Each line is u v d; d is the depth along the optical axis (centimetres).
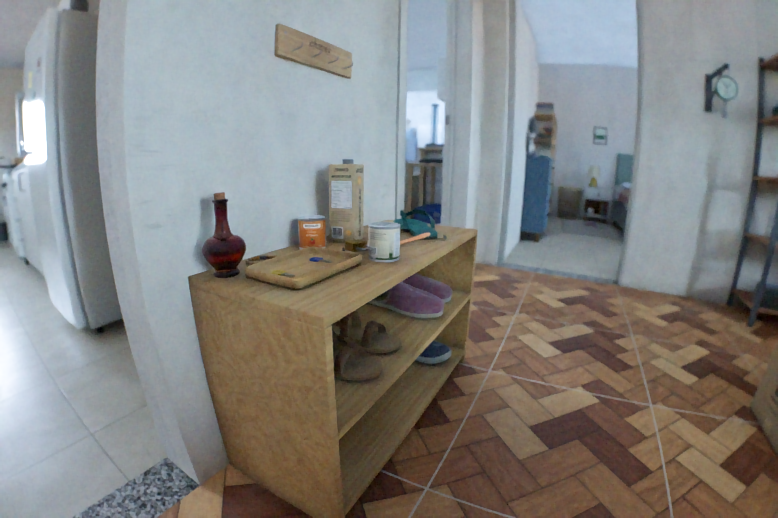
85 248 124.2
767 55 128.2
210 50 57.4
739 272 168.6
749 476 60.3
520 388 112.1
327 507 61.2
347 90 97.7
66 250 116.6
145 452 76.6
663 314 167.7
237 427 69.0
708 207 174.1
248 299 54.8
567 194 549.1
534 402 104.4
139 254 53.9
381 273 67.0
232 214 71.1
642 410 94.9
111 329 140.9
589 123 501.2
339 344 84.9
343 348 72.3
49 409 83.6
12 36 239.1
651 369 117.2
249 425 66.0
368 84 106.4
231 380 64.4
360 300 55.4
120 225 54.7
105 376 106.0
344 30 90.6
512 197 263.3
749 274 167.4
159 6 45.8
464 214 221.3
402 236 101.1
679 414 90.1
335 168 87.4
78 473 64.5
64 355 114.7
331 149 96.5
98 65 49.2
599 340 142.7
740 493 56.5
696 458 71.5
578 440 86.1
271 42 69.8
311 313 48.7
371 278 64.0
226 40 59.8
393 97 121.6
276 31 69.3
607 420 92.7
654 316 165.6
